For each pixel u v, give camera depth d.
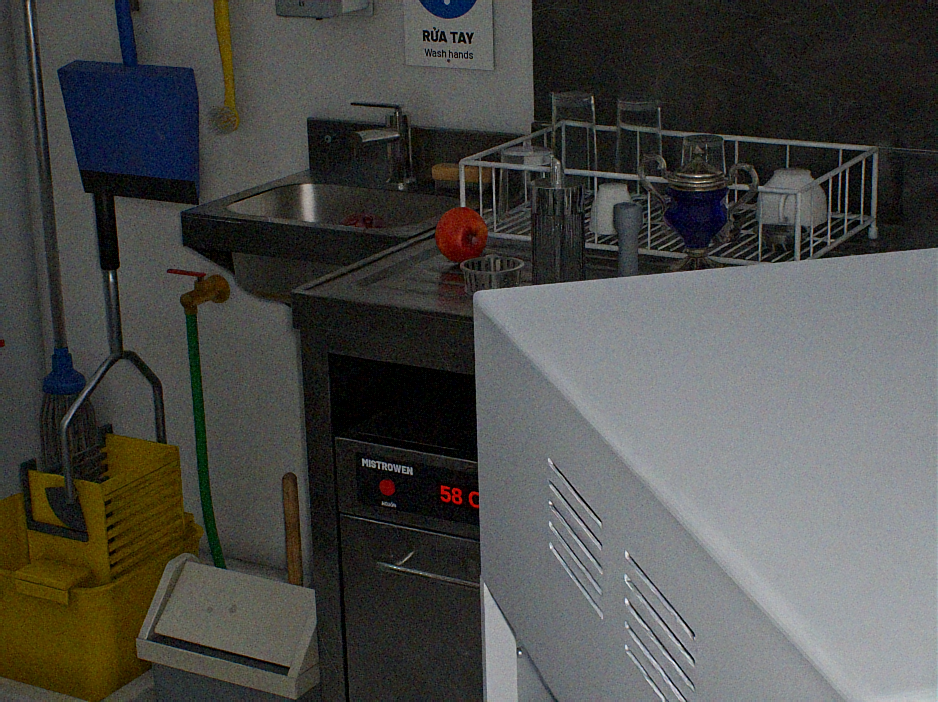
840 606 0.820
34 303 3.337
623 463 1.017
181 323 3.193
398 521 2.235
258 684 2.535
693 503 0.937
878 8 2.440
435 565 2.225
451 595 2.225
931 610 0.814
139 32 3.069
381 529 2.251
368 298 2.215
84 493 2.780
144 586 2.864
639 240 2.484
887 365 1.137
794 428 1.036
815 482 0.959
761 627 0.839
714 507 0.931
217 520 3.275
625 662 1.050
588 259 2.405
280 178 2.891
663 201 2.236
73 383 3.245
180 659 2.596
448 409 2.331
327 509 2.344
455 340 2.160
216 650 2.781
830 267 1.356
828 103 2.509
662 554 0.967
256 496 3.214
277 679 2.514
